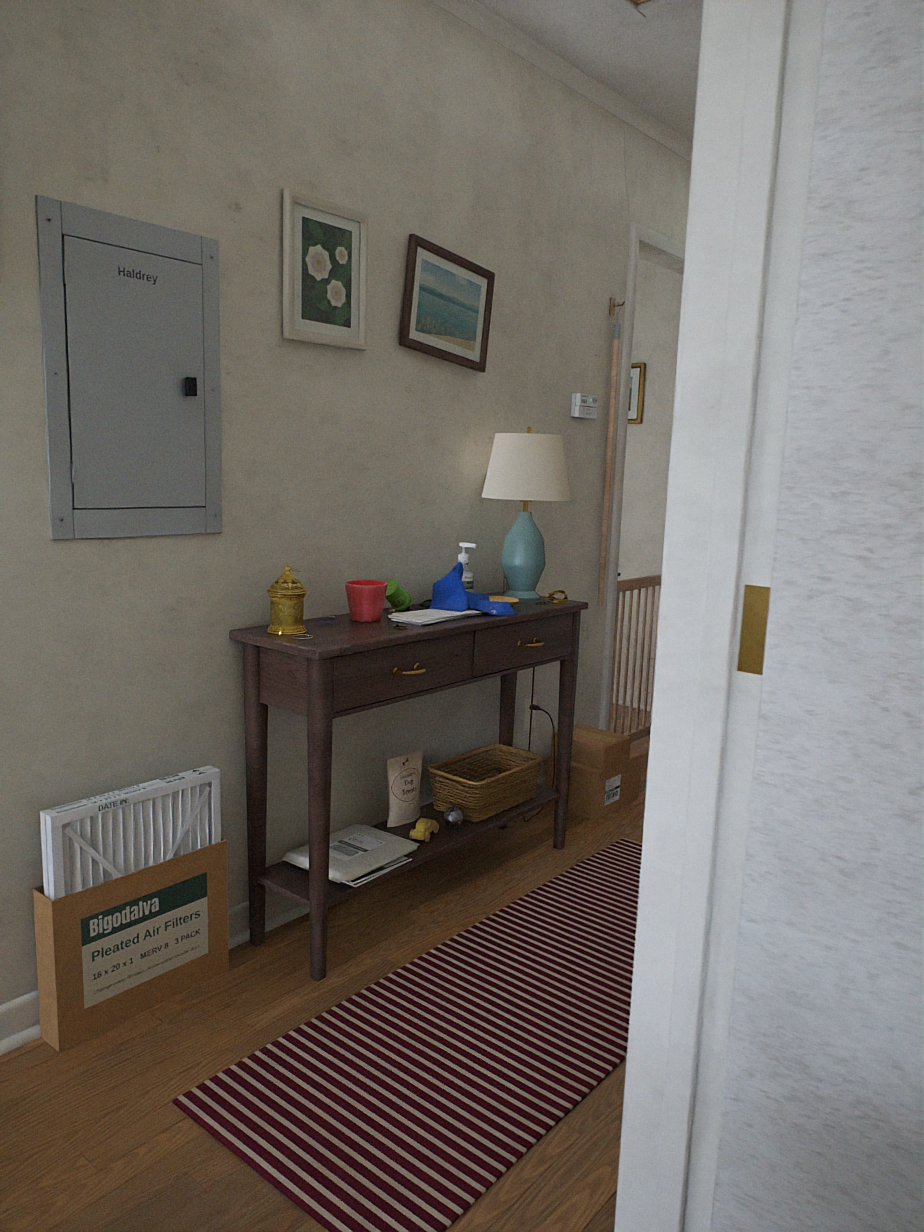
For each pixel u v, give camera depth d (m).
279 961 2.194
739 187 0.861
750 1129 0.932
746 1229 0.948
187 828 2.014
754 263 0.860
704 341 0.911
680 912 0.990
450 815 2.535
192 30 1.869
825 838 0.850
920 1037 0.818
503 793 2.677
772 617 0.856
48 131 1.678
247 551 2.155
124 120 1.785
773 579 0.851
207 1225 1.435
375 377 2.398
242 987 2.081
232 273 2.020
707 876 0.964
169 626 2.019
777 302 0.861
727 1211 0.959
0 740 1.763
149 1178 1.523
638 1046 1.058
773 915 0.890
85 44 1.707
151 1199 1.481
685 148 3.451
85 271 1.755
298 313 2.153
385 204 2.342
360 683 2.079
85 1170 1.536
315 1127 1.644
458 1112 1.694
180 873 2.003
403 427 2.505
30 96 1.645
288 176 2.100
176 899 2.004
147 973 1.972
